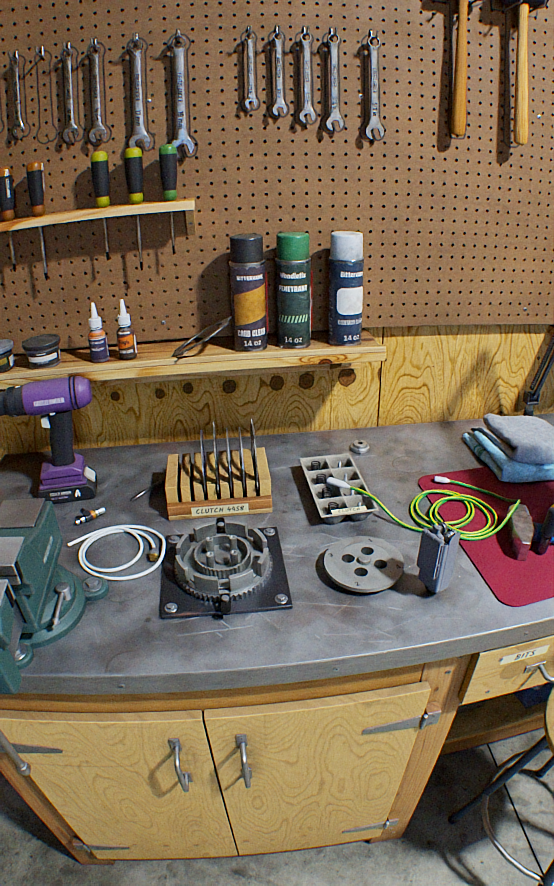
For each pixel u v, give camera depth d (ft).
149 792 2.743
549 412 4.344
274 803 2.954
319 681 2.446
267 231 3.340
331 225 3.367
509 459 3.427
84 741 2.419
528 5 2.627
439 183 3.301
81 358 3.419
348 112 3.031
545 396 4.264
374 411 4.130
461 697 2.631
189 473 3.254
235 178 3.158
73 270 3.288
